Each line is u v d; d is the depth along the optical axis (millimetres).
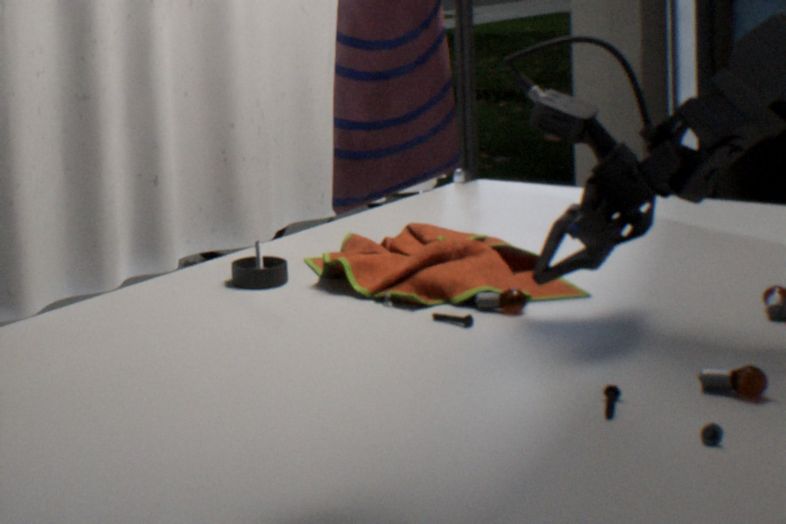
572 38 1070
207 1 1442
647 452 814
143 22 1354
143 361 1068
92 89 1292
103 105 1299
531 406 908
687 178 1011
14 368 1071
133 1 1350
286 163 1576
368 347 1068
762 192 2888
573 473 789
